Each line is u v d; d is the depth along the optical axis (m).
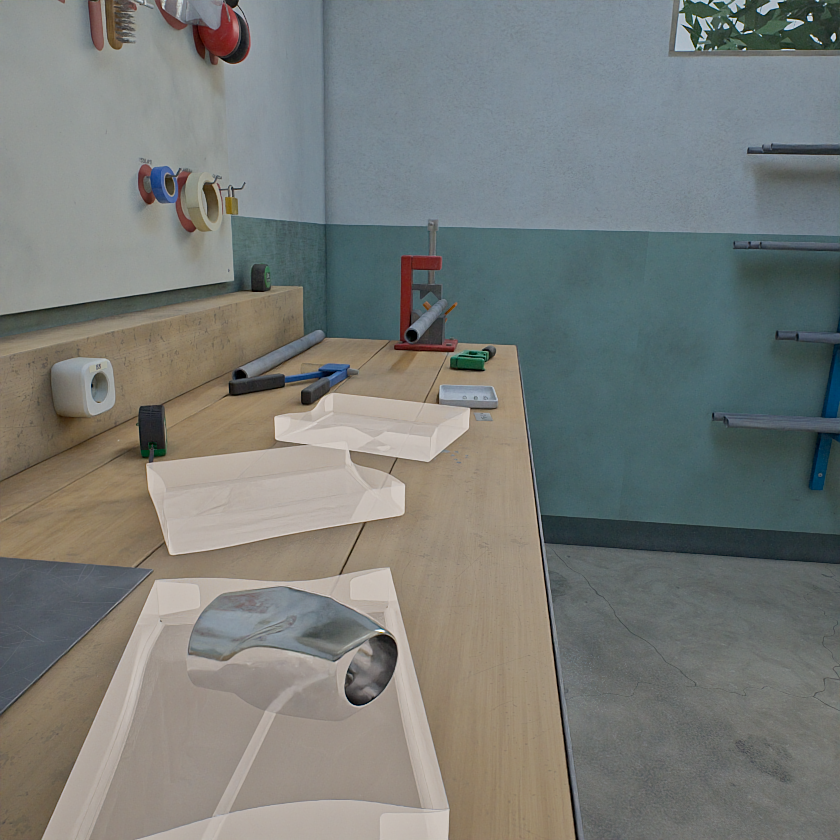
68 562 0.584
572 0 2.218
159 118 1.232
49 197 0.947
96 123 1.045
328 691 0.381
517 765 0.374
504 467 0.864
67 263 0.993
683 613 2.218
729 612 2.231
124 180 1.130
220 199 1.406
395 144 2.394
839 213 2.286
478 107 2.332
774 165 2.272
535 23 2.247
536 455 2.622
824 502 2.539
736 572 2.506
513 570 0.594
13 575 0.560
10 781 0.354
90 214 1.042
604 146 2.317
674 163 2.306
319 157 2.365
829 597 2.343
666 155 2.302
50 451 0.853
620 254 2.400
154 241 1.238
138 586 0.552
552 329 2.494
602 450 2.587
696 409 2.507
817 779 1.539
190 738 0.387
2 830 0.325
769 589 2.388
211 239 1.479
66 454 0.872
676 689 1.838
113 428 0.992
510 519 0.703
